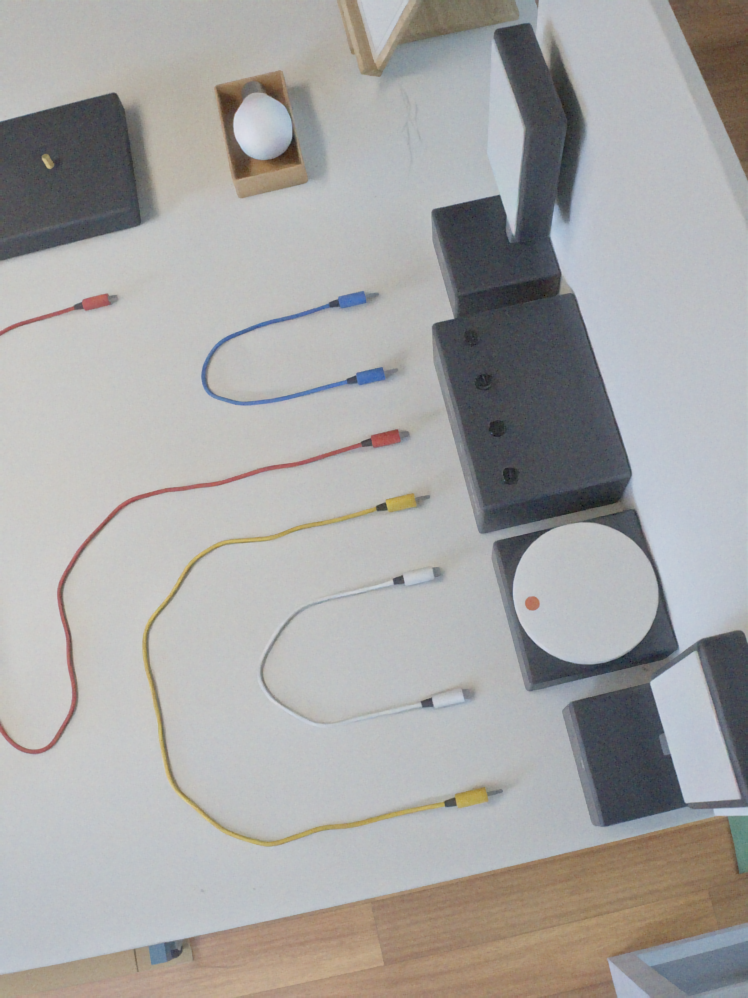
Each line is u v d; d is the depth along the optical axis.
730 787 0.561
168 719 0.848
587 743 0.766
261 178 0.979
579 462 0.814
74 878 0.813
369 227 0.982
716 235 0.520
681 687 0.622
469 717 0.832
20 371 0.960
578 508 0.865
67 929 0.801
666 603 0.800
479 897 1.494
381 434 0.901
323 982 1.472
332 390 0.931
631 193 0.643
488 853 0.798
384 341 0.942
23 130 1.011
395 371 0.924
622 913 1.473
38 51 1.085
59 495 0.918
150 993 1.483
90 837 0.823
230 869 0.808
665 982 1.187
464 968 1.465
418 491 0.895
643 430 0.751
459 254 0.903
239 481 0.910
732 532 0.606
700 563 0.685
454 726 0.830
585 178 0.741
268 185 0.992
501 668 0.842
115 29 1.086
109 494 0.915
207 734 0.842
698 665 0.573
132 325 0.967
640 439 0.765
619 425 0.819
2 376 0.960
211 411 0.933
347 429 0.918
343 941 1.488
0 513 0.917
